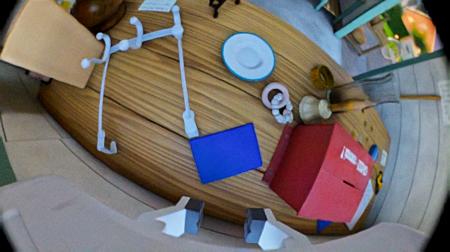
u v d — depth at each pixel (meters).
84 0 0.125
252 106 0.293
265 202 0.297
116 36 0.257
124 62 0.262
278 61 0.301
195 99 0.281
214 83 0.285
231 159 0.281
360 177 0.193
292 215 0.307
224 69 0.287
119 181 0.240
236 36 0.276
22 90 0.143
